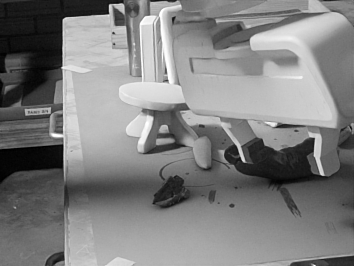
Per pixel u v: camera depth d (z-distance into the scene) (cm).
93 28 147.1
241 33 67.6
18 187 298.1
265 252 71.8
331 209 78.8
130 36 117.7
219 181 85.7
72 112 106.9
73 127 101.9
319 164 65.1
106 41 138.6
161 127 100.6
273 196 81.9
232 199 81.7
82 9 344.8
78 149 95.3
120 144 96.0
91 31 145.2
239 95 68.4
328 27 59.6
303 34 59.0
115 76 120.2
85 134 99.4
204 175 87.2
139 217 78.9
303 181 84.8
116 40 133.3
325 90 58.9
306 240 73.5
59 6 343.3
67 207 82.2
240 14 147.6
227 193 83.0
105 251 73.1
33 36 346.3
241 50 64.2
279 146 93.7
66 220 79.6
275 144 94.3
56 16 344.7
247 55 64.3
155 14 148.9
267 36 61.0
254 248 72.5
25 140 291.0
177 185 81.7
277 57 62.3
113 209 80.6
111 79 119.0
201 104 73.7
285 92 63.2
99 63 126.8
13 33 344.9
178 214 79.1
